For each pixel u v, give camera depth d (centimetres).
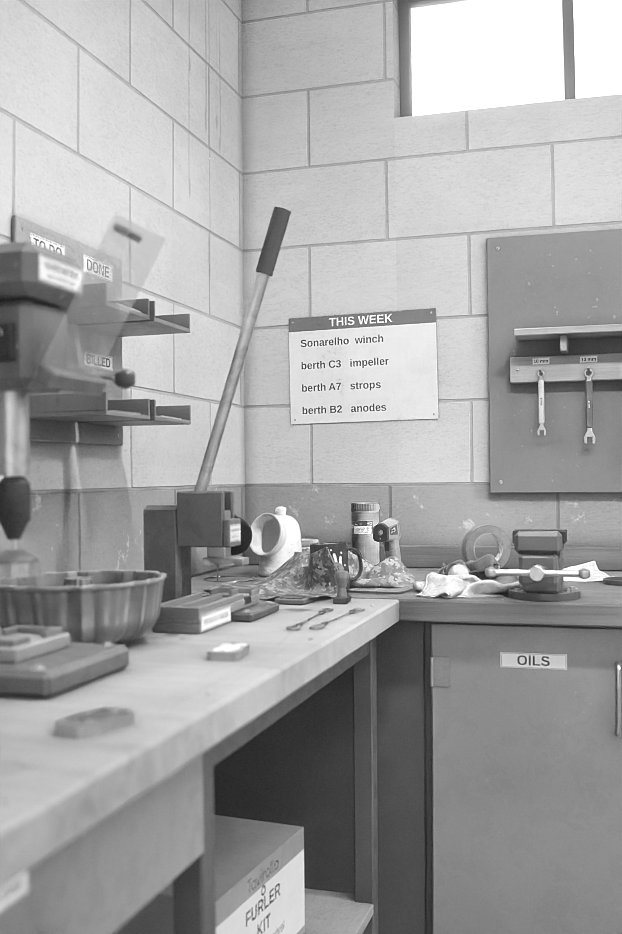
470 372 267.0
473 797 199.7
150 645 148.2
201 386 256.7
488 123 265.7
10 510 122.1
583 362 253.3
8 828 71.3
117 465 212.9
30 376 118.8
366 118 275.6
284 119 282.7
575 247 256.8
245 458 285.9
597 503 257.2
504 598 200.1
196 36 255.1
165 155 237.0
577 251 256.7
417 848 205.1
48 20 187.2
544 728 195.7
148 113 228.3
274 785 214.3
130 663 133.9
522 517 262.9
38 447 183.6
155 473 230.5
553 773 195.1
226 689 117.1
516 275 261.3
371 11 275.2
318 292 279.6
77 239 197.6
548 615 192.6
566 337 249.1
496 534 251.9
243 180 286.3
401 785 206.1
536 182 261.9
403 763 206.0
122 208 215.9
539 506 261.6
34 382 119.9
